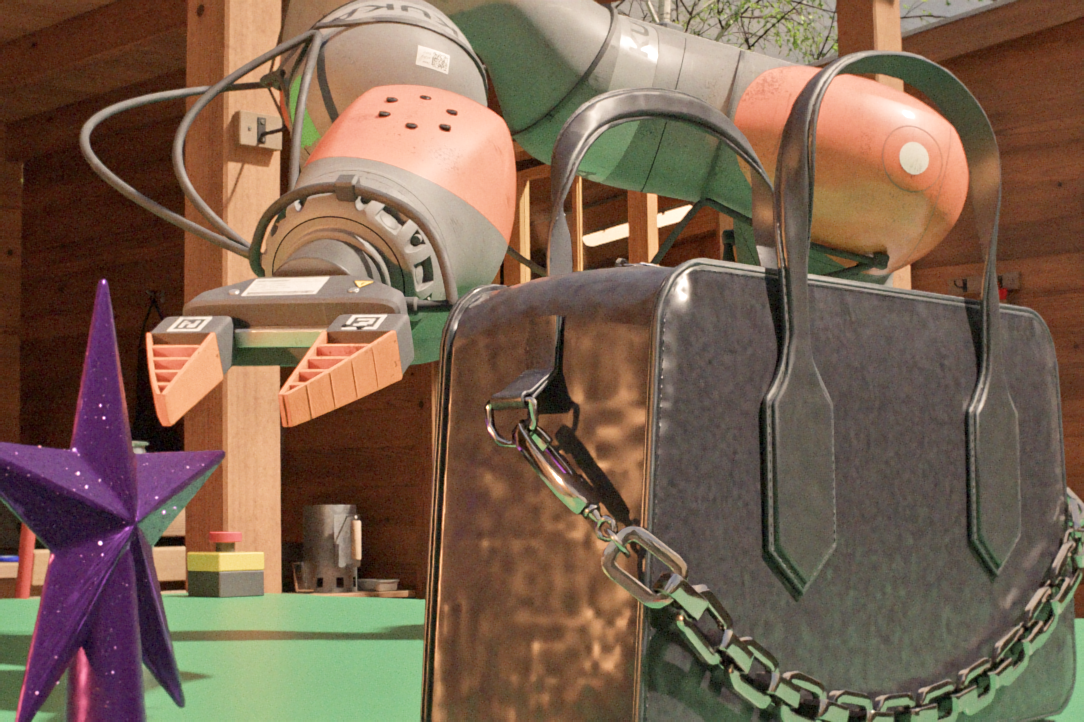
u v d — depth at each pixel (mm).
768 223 881
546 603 652
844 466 708
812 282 707
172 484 779
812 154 689
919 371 756
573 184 5793
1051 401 847
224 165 3091
